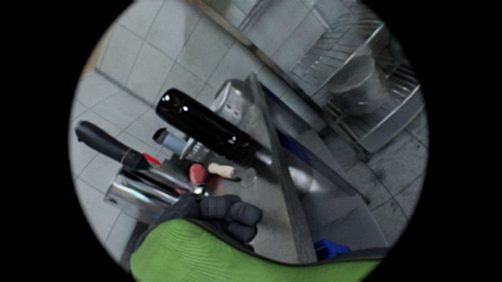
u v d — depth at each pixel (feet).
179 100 1.335
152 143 3.194
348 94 2.613
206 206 0.320
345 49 3.283
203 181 1.735
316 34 3.128
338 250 1.716
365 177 2.805
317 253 1.944
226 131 1.504
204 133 1.437
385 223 2.119
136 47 3.136
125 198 1.373
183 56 3.318
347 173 3.162
